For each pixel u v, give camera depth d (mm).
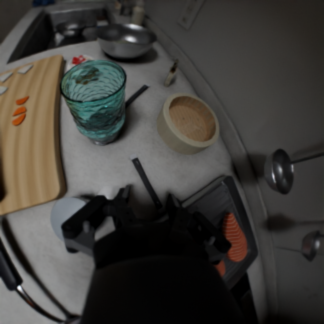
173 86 289
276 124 173
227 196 251
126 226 75
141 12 262
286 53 102
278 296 180
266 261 228
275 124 175
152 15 311
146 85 255
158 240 78
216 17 159
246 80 191
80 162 172
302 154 141
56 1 264
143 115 235
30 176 116
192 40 248
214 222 223
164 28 303
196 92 311
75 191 158
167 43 315
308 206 138
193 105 256
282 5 59
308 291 101
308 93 102
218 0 127
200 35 220
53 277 98
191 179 233
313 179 128
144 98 247
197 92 307
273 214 217
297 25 63
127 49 207
